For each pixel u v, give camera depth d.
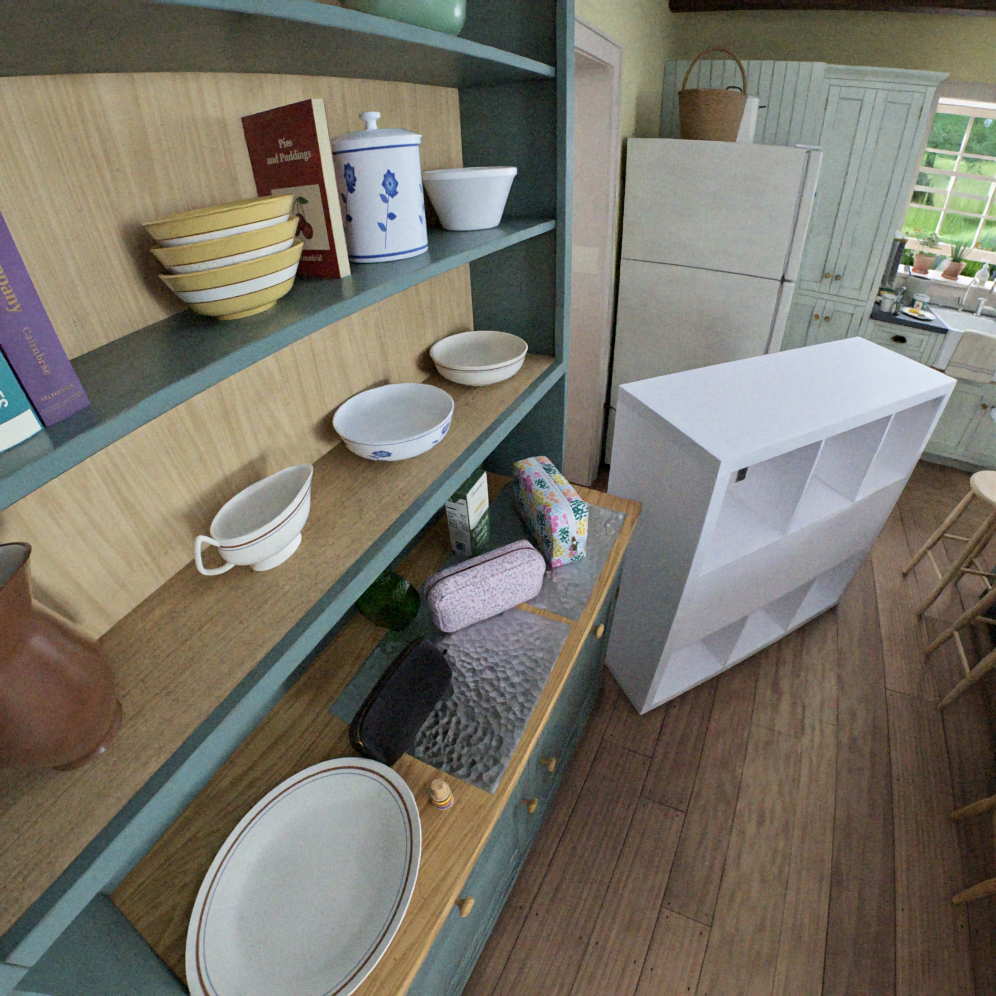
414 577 1.070
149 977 0.428
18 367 0.267
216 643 0.498
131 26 0.262
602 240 1.941
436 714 0.809
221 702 0.441
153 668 0.469
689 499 1.116
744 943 1.058
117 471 0.487
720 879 1.196
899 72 1.776
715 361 2.202
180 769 0.384
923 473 2.691
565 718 1.190
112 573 0.504
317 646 0.897
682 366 2.296
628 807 1.395
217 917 0.532
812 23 2.184
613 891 1.202
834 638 1.826
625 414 1.279
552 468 1.126
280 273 0.439
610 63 1.491
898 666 1.683
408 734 0.749
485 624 0.962
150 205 0.438
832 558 1.602
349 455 0.791
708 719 1.613
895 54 2.082
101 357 0.406
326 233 0.528
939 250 2.697
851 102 1.968
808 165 1.574
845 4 1.700
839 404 1.168
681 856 1.261
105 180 0.391
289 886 0.577
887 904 1.072
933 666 1.662
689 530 1.145
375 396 0.844
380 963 0.511
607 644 1.601
